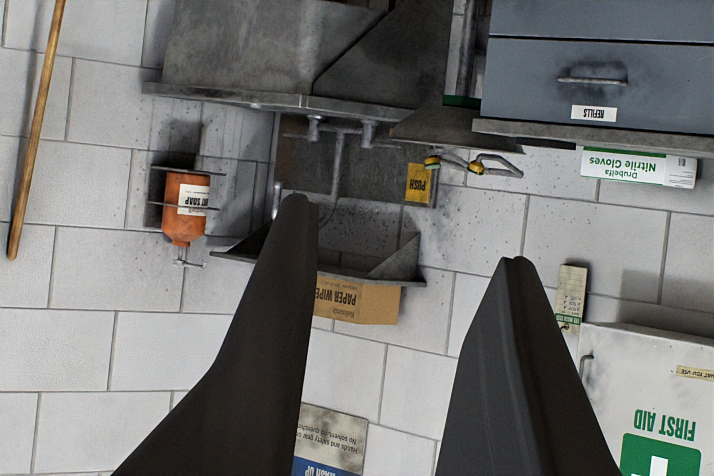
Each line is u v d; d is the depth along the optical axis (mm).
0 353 4387
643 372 3780
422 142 4169
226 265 4833
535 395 150
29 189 4340
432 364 4429
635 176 3822
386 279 4398
